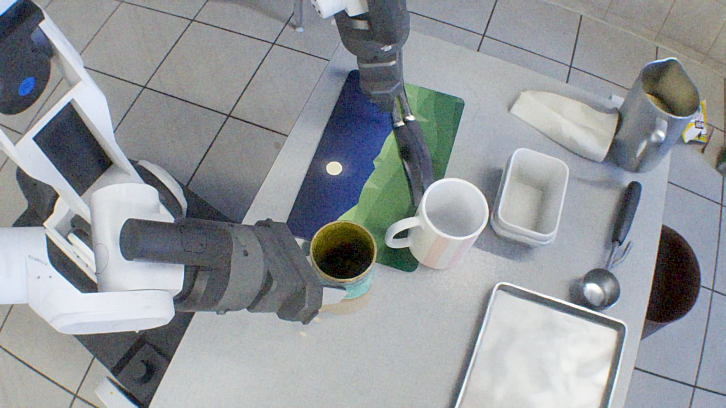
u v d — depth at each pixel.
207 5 2.026
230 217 1.658
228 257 0.538
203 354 0.757
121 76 1.879
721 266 1.614
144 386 1.230
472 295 0.803
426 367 0.757
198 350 0.759
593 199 0.874
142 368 1.213
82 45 1.943
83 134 0.878
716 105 1.899
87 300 0.468
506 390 0.741
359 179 0.876
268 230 0.667
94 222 0.519
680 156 1.791
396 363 0.759
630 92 0.830
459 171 0.890
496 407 0.731
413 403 0.735
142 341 1.290
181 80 1.872
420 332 0.779
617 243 0.816
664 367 1.475
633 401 1.434
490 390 0.741
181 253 0.500
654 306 1.319
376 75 0.806
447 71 0.976
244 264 0.578
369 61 0.787
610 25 2.038
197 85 1.864
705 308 1.553
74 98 0.809
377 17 0.657
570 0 2.034
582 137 0.891
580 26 2.031
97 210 0.518
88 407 1.398
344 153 0.895
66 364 1.447
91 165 0.908
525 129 0.928
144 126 1.790
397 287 0.807
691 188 1.737
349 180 0.875
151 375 1.238
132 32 1.968
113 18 2.000
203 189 1.695
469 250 0.833
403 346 0.770
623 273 0.820
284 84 1.869
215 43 1.945
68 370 1.440
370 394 0.740
